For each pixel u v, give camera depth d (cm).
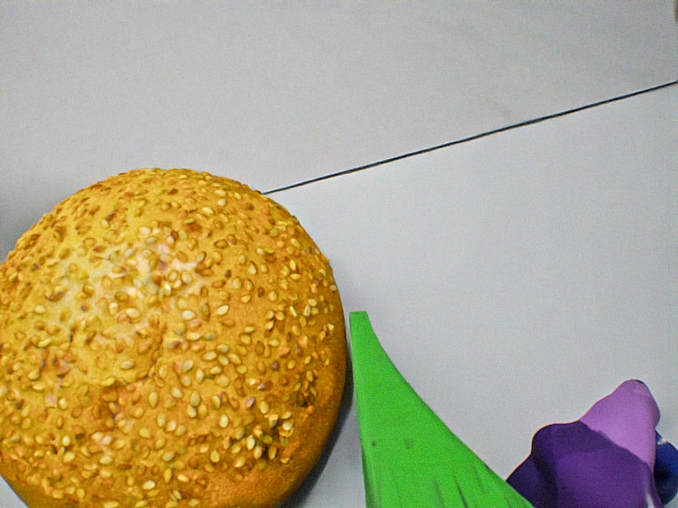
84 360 7.7
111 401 7.8
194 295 8.0
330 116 12.3
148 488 7.7
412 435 6.1
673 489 9.4
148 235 8.3
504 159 12.1
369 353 8.3
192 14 13.1
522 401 10.9
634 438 8.7
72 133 12.4
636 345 11.1
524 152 12.1
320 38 12.8
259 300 8.3
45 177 12.2
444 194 12.0
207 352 7.8
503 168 12.1
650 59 12.4
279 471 8.5
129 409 7.7
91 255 8.2
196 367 7.8
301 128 12.3
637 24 12.6
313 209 12.0
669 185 11.9
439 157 12.2
